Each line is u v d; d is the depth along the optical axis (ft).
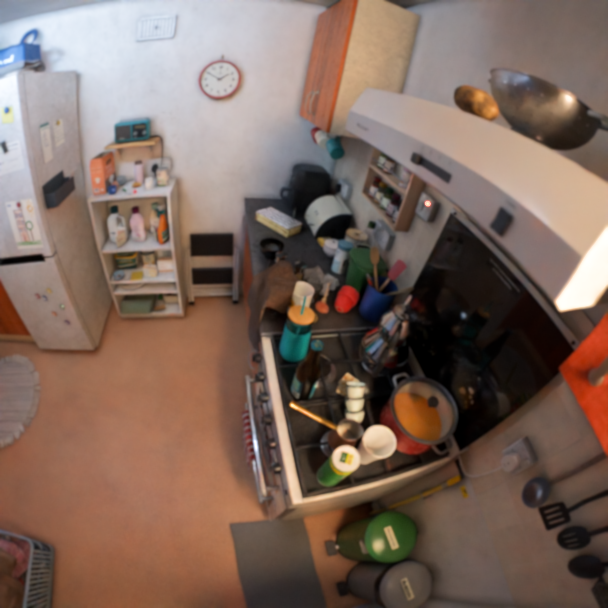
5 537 2.091
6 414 3.816
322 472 2.180
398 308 2.885
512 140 0.748
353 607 2.855
